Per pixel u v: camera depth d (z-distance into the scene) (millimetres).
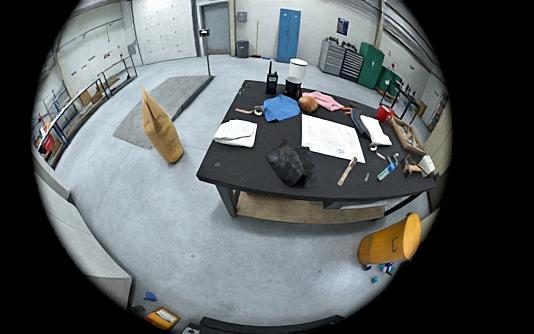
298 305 361
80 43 1619
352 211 750
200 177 396
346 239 724
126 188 1089
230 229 923
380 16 1430
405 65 2021
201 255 751
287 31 3048
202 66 3621
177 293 448
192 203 1070
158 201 1049
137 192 1081
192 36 4015
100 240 556
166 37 4087
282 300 435
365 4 1492
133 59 5079
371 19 1792
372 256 387
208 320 255
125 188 1087
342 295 291
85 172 1105
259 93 725
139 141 1571
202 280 588
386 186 301
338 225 843
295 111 603
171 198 1086
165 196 1094
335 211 785
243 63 3661
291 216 813
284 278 594
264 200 913
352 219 703
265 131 520
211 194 1140
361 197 303
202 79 2665
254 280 606
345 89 2746
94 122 2024
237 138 470
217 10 3351
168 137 1189
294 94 686
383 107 560
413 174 283
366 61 2565
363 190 318
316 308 279
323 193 337
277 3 2749
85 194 870
